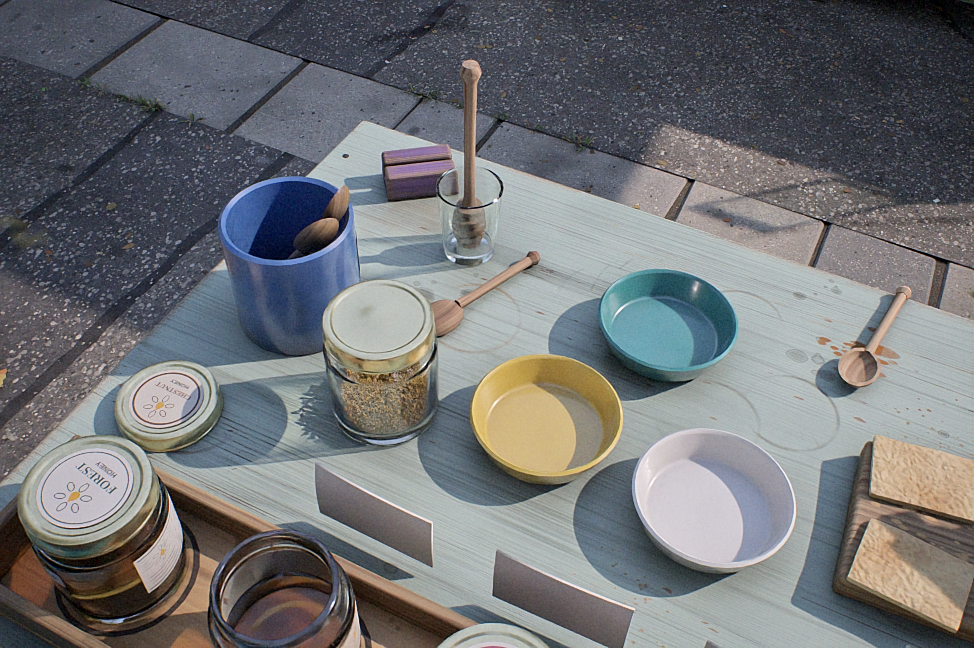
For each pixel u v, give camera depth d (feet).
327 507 1.809
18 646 1.672
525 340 2.186
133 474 1.576
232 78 7.796
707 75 7.957
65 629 1.594
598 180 7.008
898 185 7.036
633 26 8.456
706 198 6.888
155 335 2.172
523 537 1.844
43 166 6.973
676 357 2.135
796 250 6.538
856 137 7.424
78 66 7.873
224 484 1.909
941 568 1.736
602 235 2.431
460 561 1.807
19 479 1.905
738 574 1.800
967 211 6.856
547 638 1.707
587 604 1.603
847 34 8.459
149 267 6.287
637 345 2.157
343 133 7.323
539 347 2.172
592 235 2.430
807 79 7.955
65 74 7.791
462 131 7.367
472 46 8.175
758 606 1.757
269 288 1.984
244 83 7.751
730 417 2.050
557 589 1.613
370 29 8.327
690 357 2.136
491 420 2.007
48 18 8.376
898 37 8.449
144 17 8.410
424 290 2.286
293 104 7.566
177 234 6.508
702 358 2.135
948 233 6.689
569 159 7.167
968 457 1.991
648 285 2.246
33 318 5.961
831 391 2.104
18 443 5.323
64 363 5.718
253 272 1.961
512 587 1.676
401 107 7.567
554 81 7.843
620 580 1.787
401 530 1.726
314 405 2.048
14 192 6.770
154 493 1.572
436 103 7.609
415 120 7.450
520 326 2.215
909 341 2.209
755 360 2.160
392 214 2.468
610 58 8.096
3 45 8.072
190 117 7.407
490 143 7.278
